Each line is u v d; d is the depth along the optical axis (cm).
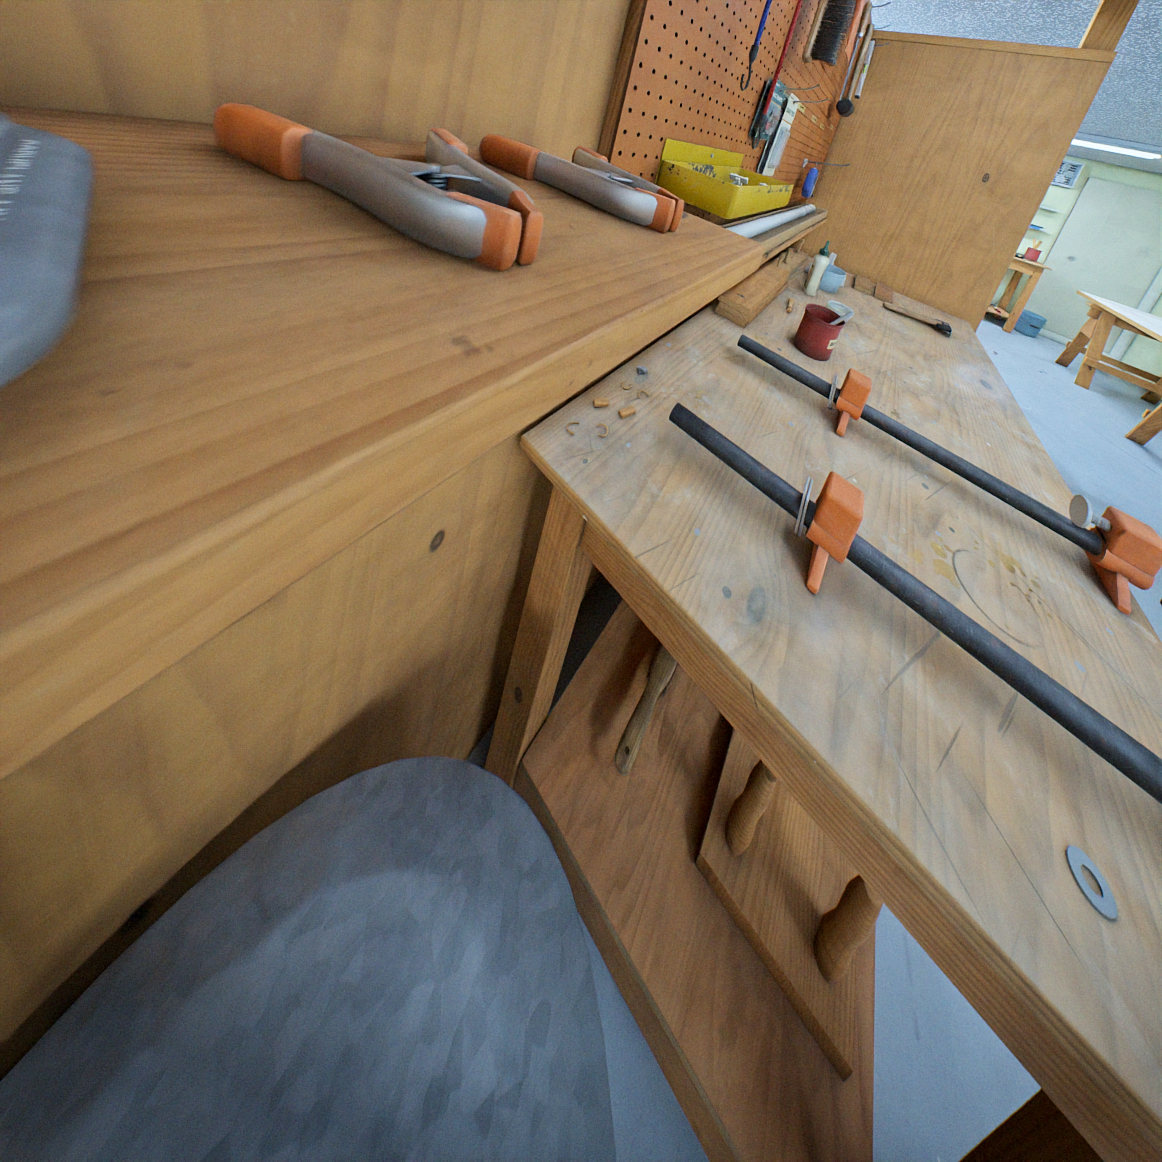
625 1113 45.9
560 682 78.0
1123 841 27.2
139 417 5.0
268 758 32.0
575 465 43.6
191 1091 21.4
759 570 38.1
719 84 54.8
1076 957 22.3
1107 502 179.1
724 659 31.2
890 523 47.5
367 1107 22.0
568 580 48.5
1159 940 23.7
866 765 27.4
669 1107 46.7
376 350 7.2
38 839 21.1
